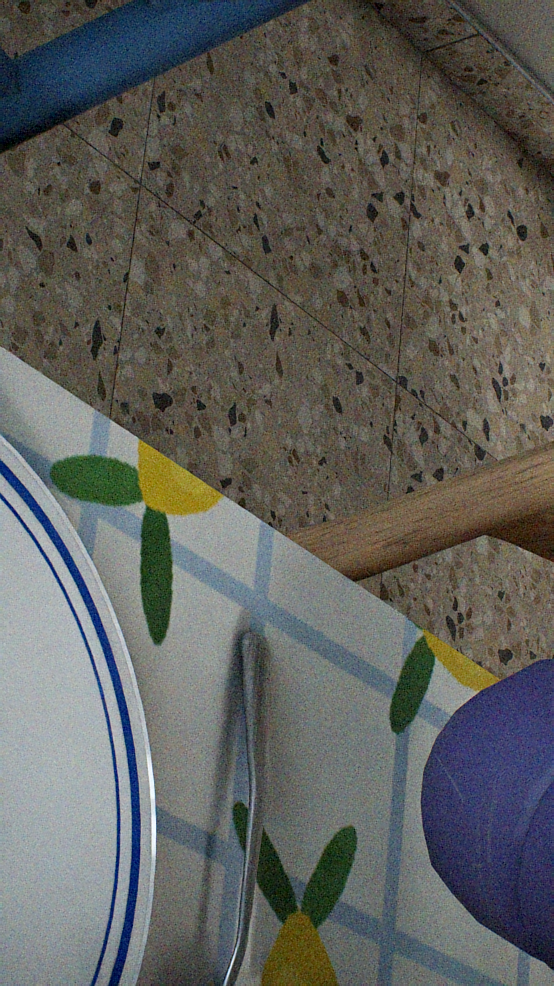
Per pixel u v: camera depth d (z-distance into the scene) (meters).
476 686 1.121
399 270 2.624
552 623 2.733
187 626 0.965
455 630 2.575
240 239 2.407
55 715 0.873
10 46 2.187
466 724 0.177
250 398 2.369
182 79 2.382
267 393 2.393
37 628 0.872
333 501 2.446
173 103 2.363
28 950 0.842
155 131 2.332
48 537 0.877
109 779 0.881
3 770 0.857
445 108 2.766
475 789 0.173
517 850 0.169
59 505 0.882
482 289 2.752
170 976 0.918
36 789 0.863
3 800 0.855
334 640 1.041
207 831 0.951
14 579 0.867
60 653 0.877
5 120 1.178
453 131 2.770
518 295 2.813
